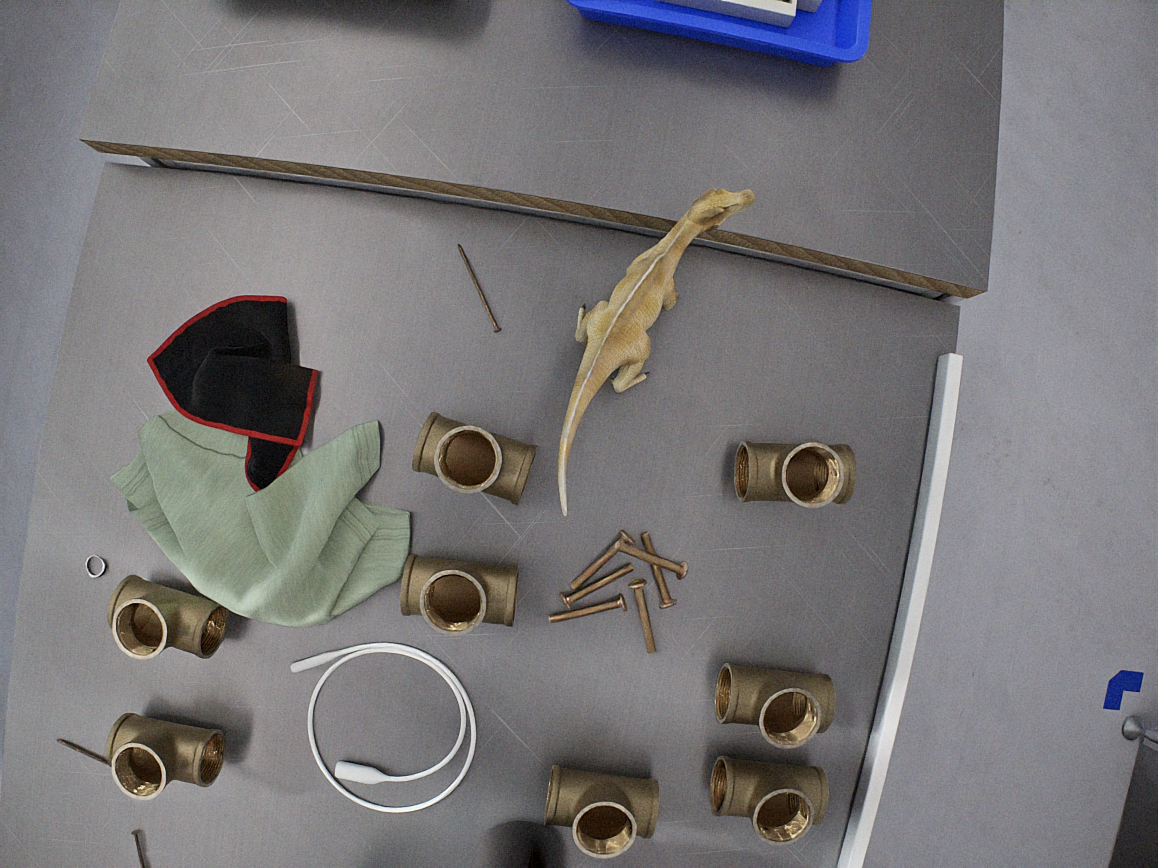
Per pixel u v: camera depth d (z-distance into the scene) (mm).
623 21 517
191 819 542
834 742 548
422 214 564
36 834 540
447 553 553
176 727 519
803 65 530
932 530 535
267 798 544
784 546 554
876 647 551
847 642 551
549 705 549
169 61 528
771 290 563
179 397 554
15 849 540
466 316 560
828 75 530
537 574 553
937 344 562
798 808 500
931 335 562
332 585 535
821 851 544
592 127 527
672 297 502
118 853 540
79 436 555
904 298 563
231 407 544
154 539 542
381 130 526
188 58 528
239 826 543
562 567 553
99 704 546
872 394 560
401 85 527
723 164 526
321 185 579
